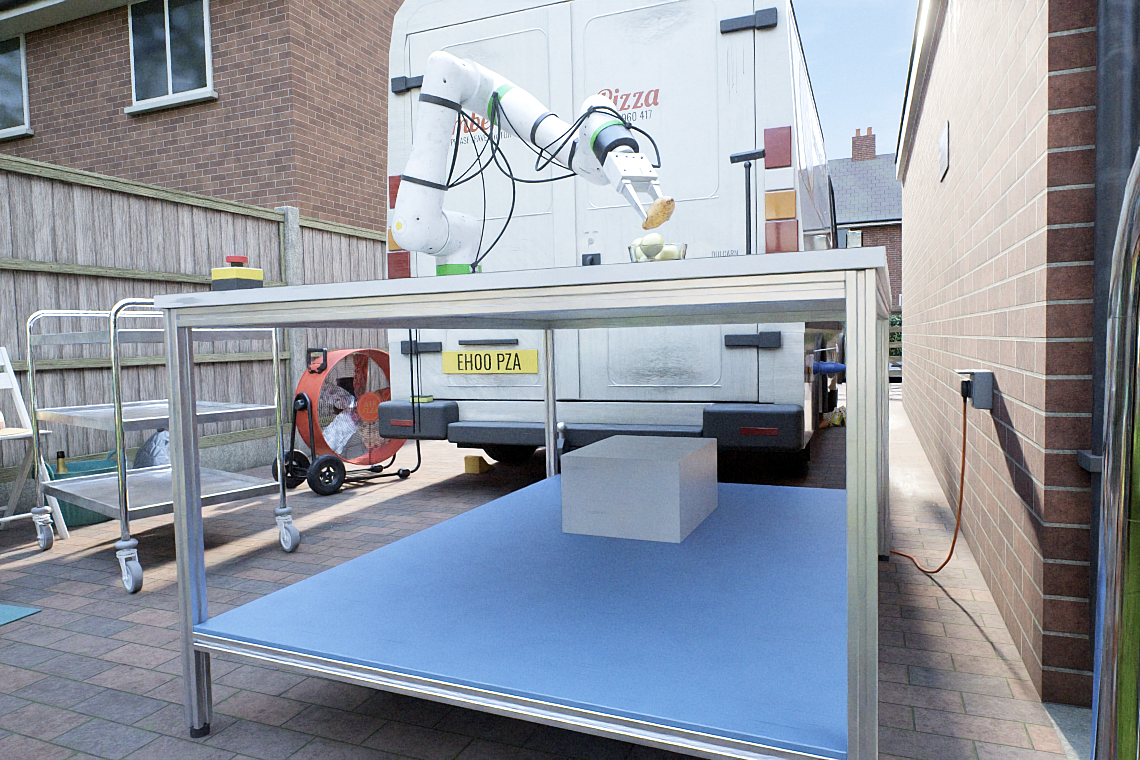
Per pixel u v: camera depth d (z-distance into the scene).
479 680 1.163
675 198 3.128
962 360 2.745
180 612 1.429
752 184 3.006
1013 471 1.782
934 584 2.211
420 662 1.234
